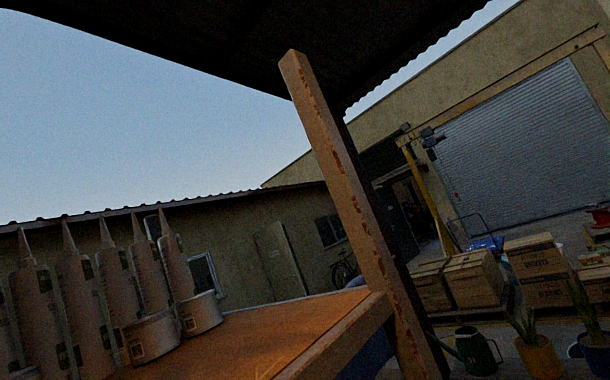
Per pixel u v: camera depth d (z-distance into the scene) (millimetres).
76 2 1000
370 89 2122
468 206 6682
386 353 1433
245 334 365
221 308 4288
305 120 370
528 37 5480
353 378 1230
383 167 8033
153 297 530
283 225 5924
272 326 352
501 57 5804
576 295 1292
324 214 7023
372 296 317
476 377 1575
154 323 432
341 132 2106
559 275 2355
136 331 420
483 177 6402
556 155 5512
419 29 1626
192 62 1288
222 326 484
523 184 5921
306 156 9781
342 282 6521
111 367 452
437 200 7055
